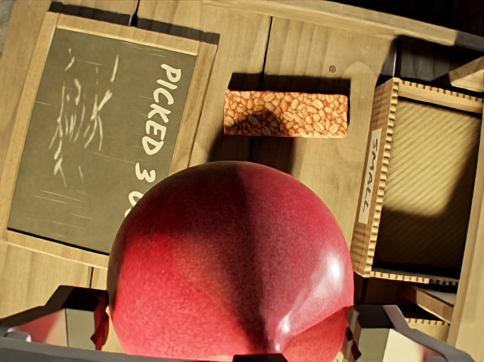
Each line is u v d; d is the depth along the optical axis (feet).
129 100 1.626
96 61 1.622
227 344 0.423
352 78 1.696
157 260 0.457
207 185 0.492
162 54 1.636
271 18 1.756
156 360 0.329
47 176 1.605
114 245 0.525
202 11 1.670
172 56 1.637
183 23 1.665
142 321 0.456
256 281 0.439
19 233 1.589
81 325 0.443
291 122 1.634
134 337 0.467
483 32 3.693
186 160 1.627
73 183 1.610
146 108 1.629
